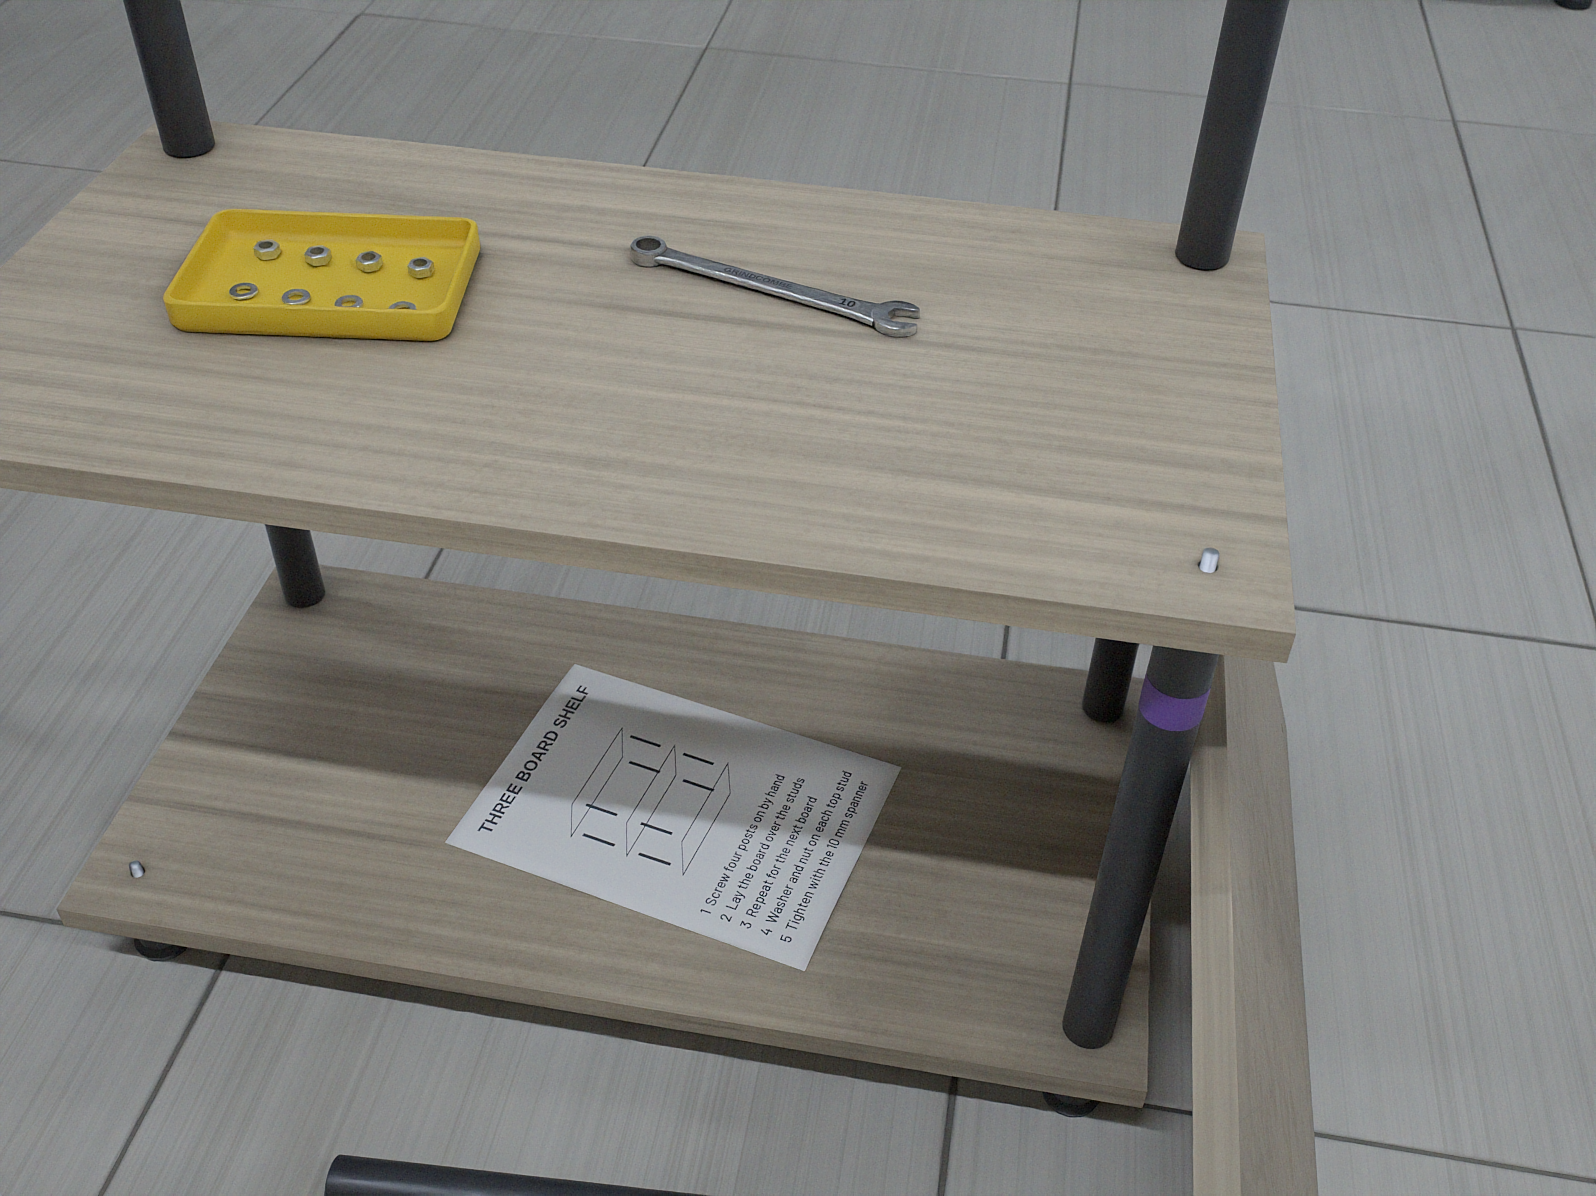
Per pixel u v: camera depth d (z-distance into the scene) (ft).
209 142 2.577
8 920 2.901
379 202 2.477
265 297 2.250
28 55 5.576
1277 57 5.810
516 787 2.903
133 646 3.427
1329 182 5.110
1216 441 2.068
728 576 1.897
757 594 3.597
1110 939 2.331
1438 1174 2.599
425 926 2.675
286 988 2.806
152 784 2.889
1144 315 2.288
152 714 3.283
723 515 1.933
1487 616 3.599
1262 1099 1.948
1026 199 4.982
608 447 2.028
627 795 2.894
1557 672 3.476
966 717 3.060
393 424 2.053
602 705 3.056
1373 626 3.570
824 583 1.877
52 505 3.769
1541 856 3.095
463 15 5.914
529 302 2.275
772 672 3.138
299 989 2.805
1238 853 2.057
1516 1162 2.619
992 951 2.664
